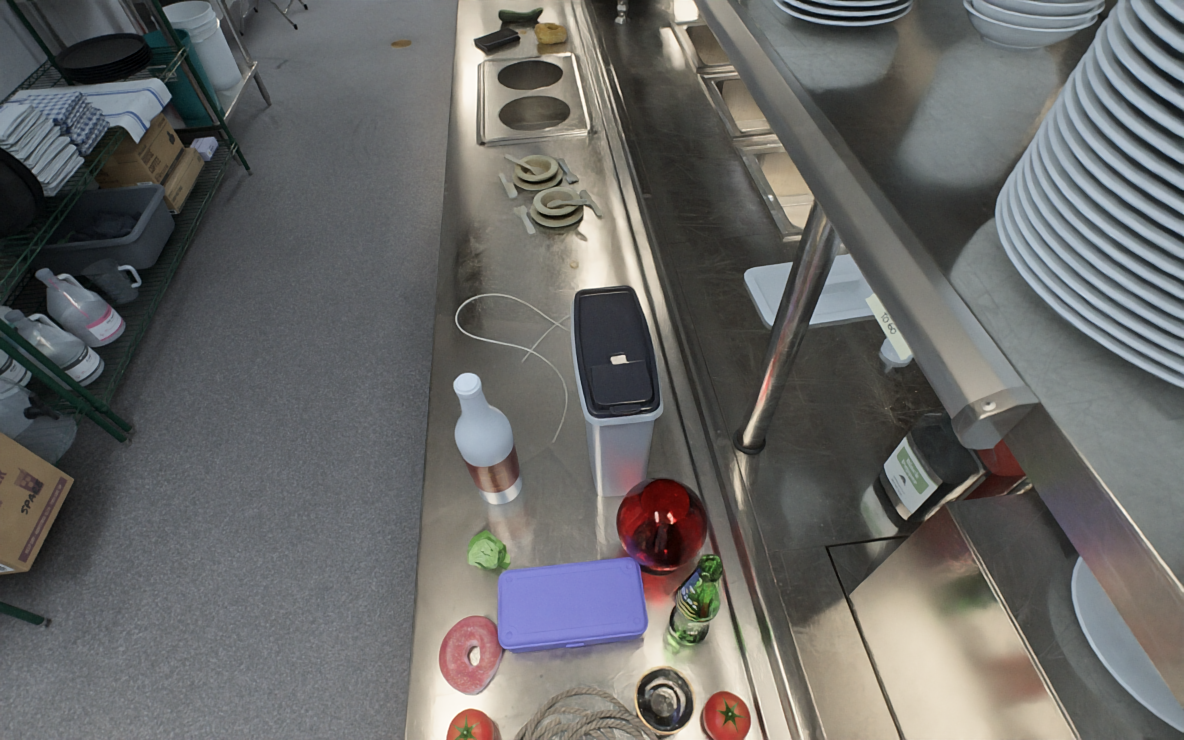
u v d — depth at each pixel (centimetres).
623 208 141.4
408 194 299.5
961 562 53.2
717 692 72.3
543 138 162.7
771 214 128.0
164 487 196.0
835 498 86.2
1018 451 33.5
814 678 71.3
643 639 79.5
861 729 67.8
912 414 95.0
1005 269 38.2
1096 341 34.0
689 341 106.8
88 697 156.3
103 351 237.0
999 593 49.4
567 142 161.6
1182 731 41.3
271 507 189.9
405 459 199.5
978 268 38.3
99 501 193.6
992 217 41.6
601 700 75.1
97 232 237.8
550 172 146.2
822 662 72.4
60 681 159.0
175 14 314.5
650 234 127.6
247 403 217.4
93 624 168.3
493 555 85.5
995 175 44.8
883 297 40.3
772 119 55.7
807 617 75.8
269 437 207.3
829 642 73.8
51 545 184.3
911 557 61.2
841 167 46.8
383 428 208.0
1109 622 46.6
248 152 331.6
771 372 76.1
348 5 471.0
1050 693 44.6
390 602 169.2
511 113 208.3
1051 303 32.9
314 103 366.3
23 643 165.7
